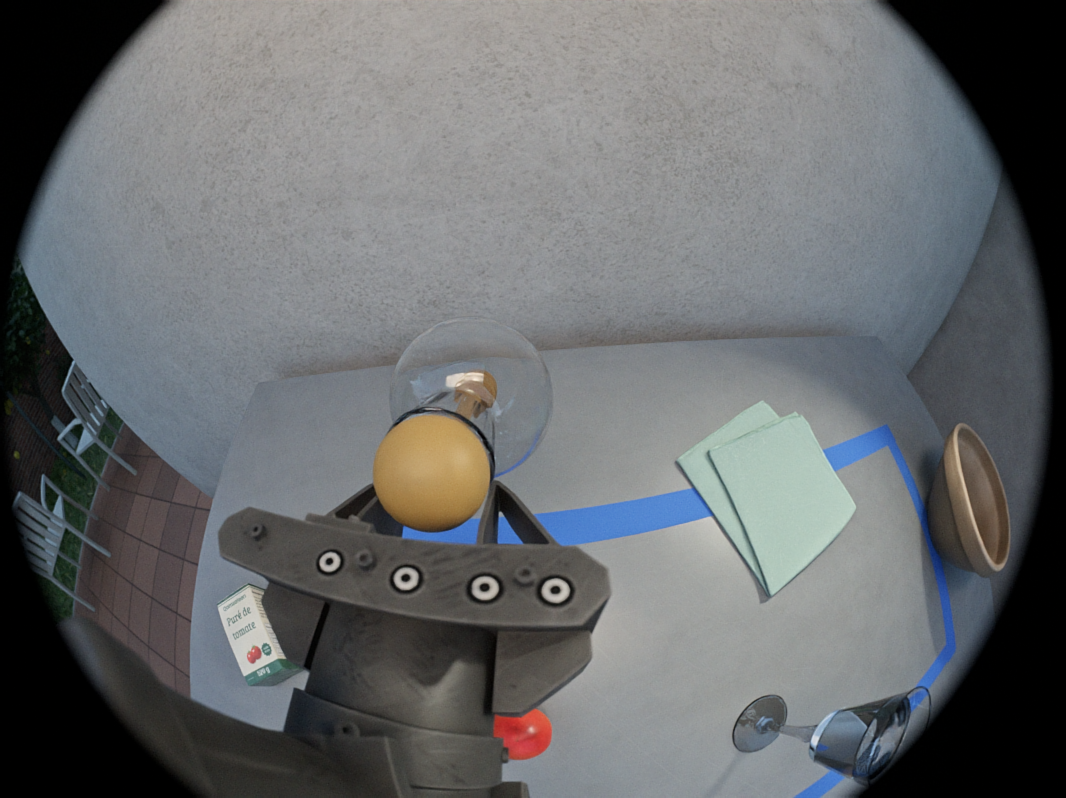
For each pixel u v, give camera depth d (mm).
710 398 433
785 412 407
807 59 179
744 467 347
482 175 360
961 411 523
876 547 240
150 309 365
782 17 138
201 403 590
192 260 337
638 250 459
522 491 360
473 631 75
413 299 488
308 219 358
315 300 458
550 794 134
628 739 173
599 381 461
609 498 349
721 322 580
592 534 323
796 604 232
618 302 531
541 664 70
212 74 142
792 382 445
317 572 62
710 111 289
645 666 225
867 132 233
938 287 477
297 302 454
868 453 338
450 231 414
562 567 68
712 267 485
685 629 244
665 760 147
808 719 126
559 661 71
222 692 149
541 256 458
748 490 327
